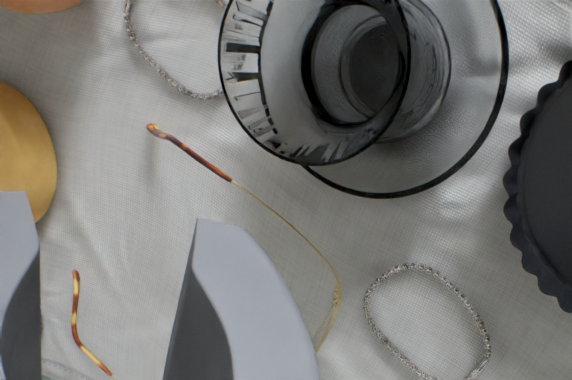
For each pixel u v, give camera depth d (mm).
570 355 276
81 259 342
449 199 268
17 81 314
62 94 308
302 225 294
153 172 308
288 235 298
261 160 288
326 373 319
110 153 312
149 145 303
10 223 119
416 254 282
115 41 289
